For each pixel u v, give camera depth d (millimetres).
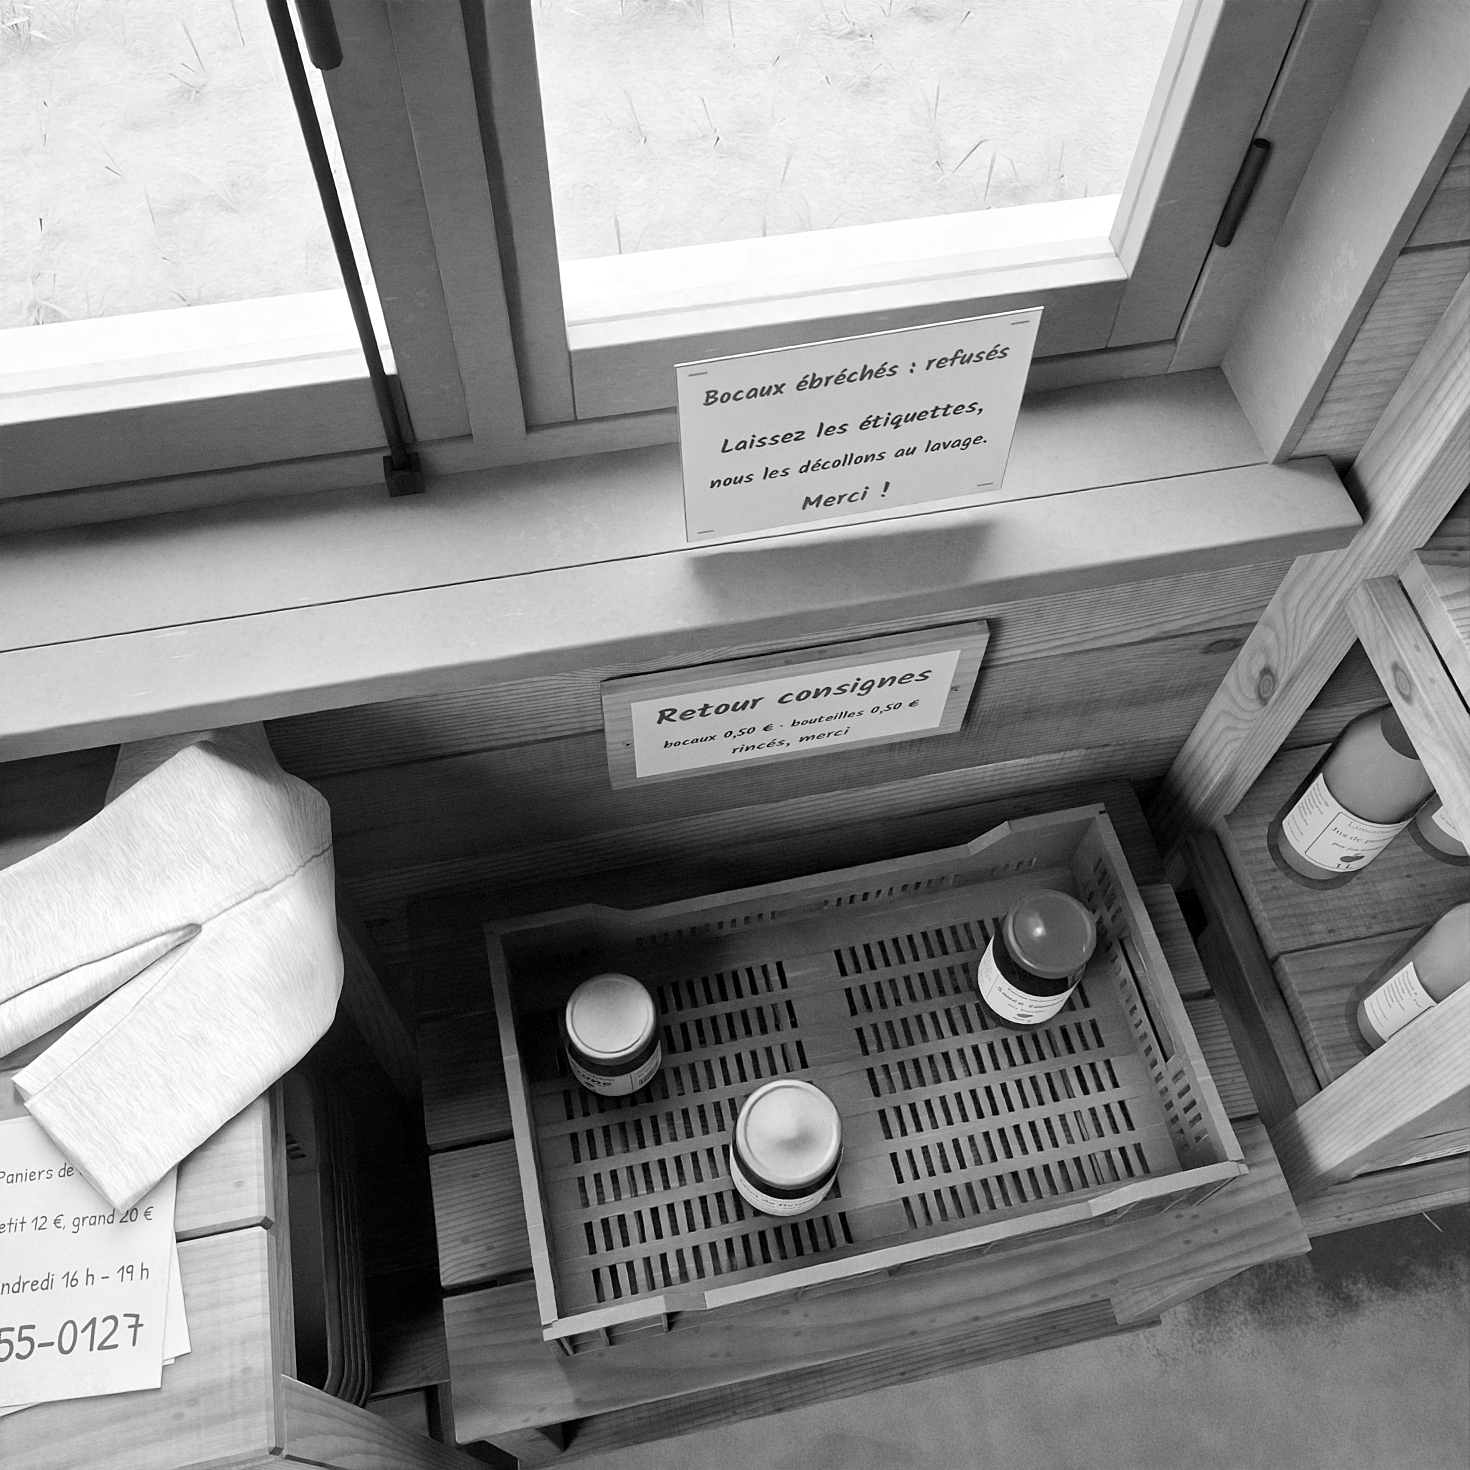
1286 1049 1209
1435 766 922
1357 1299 1592
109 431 814
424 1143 1520
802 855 1235
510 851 1185
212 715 820
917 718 1099
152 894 813
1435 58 705
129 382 811
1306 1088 1193
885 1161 1092
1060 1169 1106
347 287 748
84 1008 789
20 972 793
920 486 867
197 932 810
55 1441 687
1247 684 1134
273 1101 835
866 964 1171
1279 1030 1218
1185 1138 1078
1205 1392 1539
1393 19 731
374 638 835
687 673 988
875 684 1040
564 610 849
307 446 857
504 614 847
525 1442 1188
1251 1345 1565
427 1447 1107
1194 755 1251
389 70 661
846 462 833
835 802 1233
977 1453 1503
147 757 863
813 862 1232
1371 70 756
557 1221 1062
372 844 1124
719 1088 1116
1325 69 770
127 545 864
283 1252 800
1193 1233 1085
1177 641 1112
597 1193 1087
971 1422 1518
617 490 896
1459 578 936
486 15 648
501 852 1183
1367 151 770
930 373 782
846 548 879
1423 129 723
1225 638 1124
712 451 800
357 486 892
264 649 829
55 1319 712
